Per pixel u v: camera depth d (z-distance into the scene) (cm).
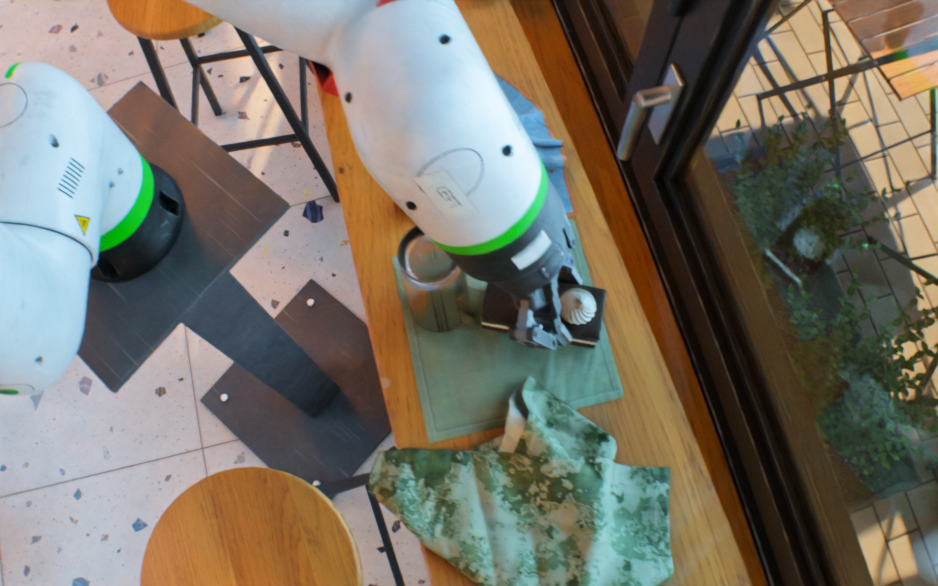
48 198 57.5
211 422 176.4
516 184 48.1
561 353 73.8
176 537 96.5
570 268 70.3
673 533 67.5
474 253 51.8
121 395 178.7
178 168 84.4
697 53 55.0
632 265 77.2
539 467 67.2
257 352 124.3
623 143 67.6
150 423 176.2
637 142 75.0
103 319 77.7
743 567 66.2
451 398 72.3
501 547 65.5
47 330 54.1
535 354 73.8
